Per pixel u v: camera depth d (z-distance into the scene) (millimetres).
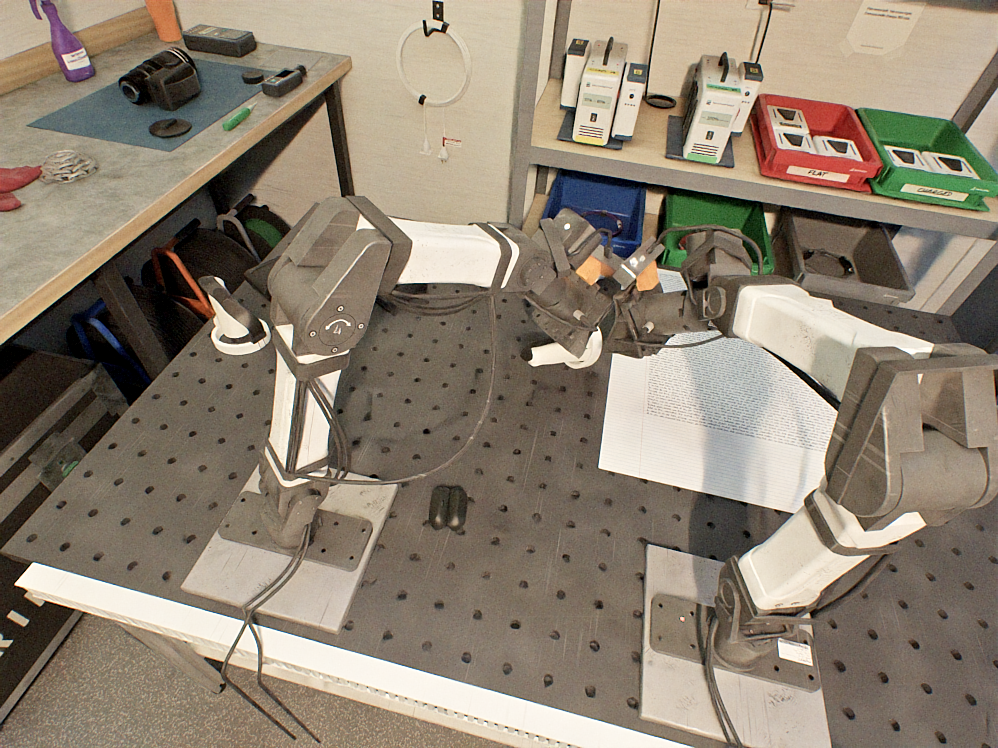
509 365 1008
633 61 1641
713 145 1310
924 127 1472
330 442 869
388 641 673
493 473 847
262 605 679
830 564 482
